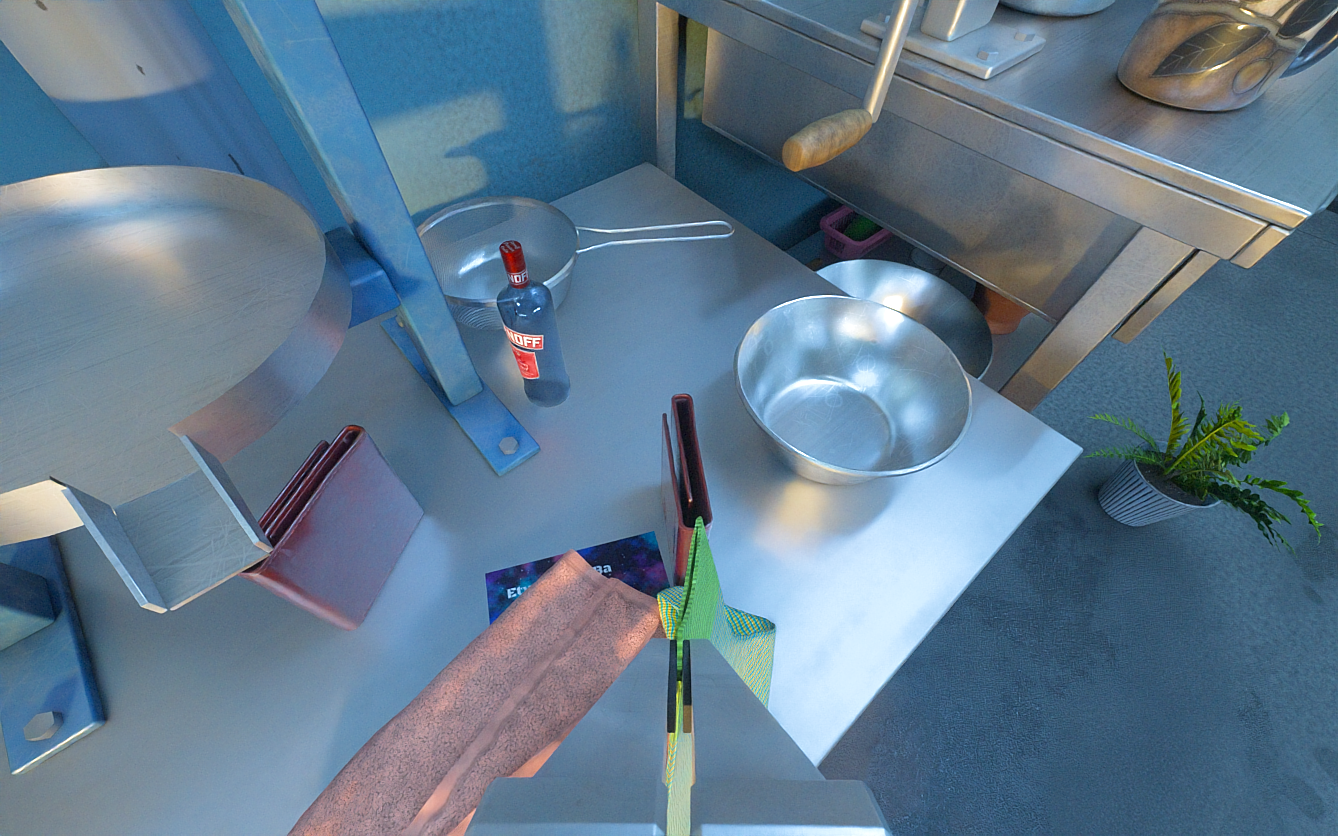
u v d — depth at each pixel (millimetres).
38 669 336
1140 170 367
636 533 407
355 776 290
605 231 521
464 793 281
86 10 353
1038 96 405
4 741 322
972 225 552
